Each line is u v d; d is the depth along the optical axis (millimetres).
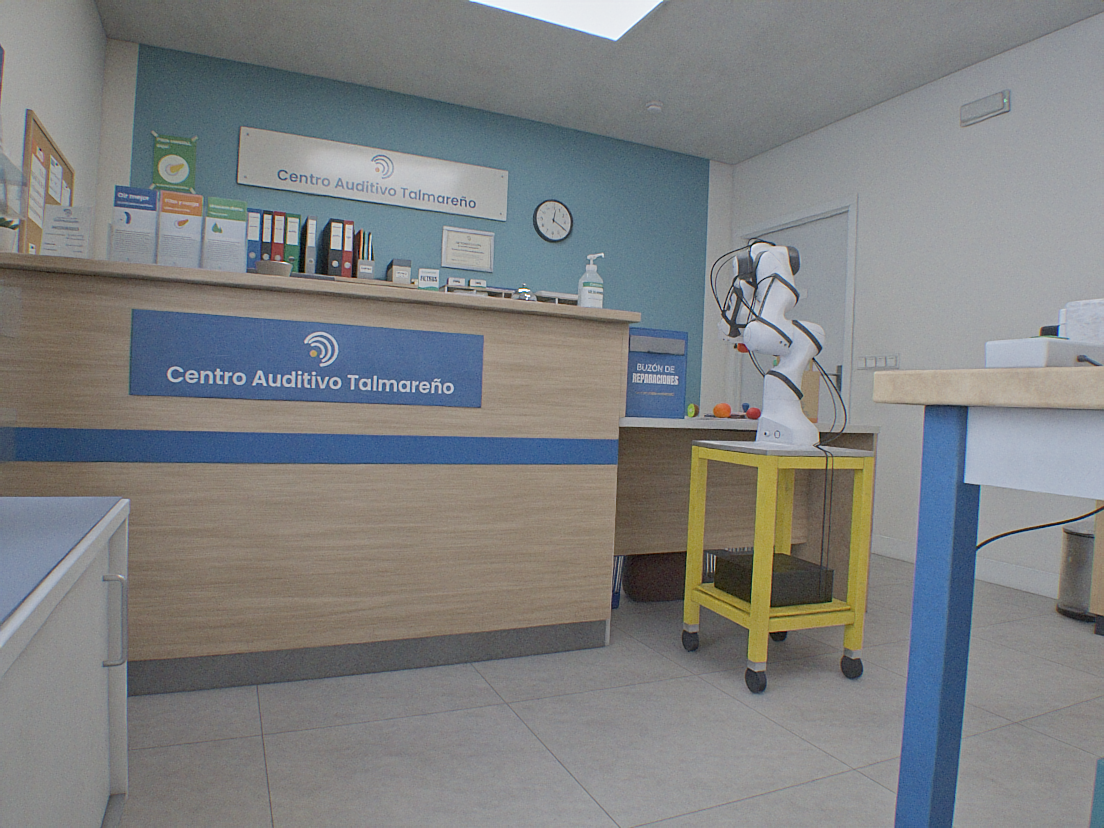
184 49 3728
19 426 1609
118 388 1694
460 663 2105
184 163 3780
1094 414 610
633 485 2715
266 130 3950
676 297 5116
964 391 674
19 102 2237
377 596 1973
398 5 3262
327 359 1893
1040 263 3204
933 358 3719
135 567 1721
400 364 1974
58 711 797
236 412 1807
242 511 1821
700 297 5203
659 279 5052
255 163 3913
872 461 2070
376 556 1969
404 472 1993
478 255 4488
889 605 2920
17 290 1597
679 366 2434
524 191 4607
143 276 1666
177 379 1744
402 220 4288
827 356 4456
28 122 2317
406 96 4269
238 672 1850
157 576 1742
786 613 2003
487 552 2104
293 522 1875
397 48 3686
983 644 2432
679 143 4900
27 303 1607
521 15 3249
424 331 1999
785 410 2120
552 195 4689
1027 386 618
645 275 5003
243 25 3469
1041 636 2531
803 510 3076
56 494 1645
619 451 2685
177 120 3759
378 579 1973
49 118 2619
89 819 974
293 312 1857
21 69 2228
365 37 3576
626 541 2711
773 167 4889
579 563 2231
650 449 2741
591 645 2287
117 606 1165
